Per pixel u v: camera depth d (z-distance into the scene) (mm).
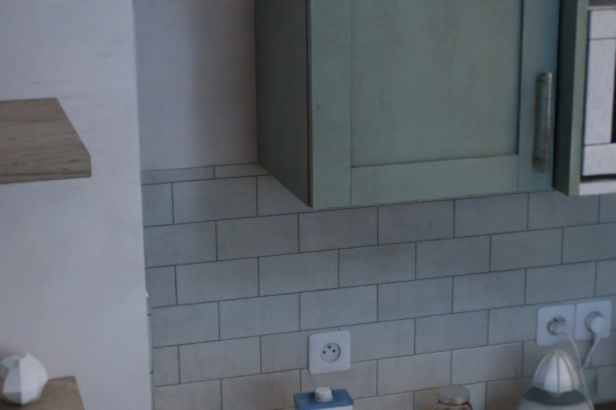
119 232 1478
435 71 1884
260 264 2236
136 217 1479
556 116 1953
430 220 2309
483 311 2390
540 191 2361
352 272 2291
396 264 2312
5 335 1471
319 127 1846
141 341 1521
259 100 2127
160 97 2114
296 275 2261
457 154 1929
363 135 1877
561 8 1907
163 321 2211
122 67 1430
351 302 2306
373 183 1893
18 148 1157
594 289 2450
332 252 2270
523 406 2277
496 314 2400
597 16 1866
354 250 2281
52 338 1488
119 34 1419
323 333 2298
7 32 1384
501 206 2344
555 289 2423
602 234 2422
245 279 2235
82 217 1461
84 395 1518
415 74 1876
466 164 1929
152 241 2168
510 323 2414
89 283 1484
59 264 1468
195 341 2238
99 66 1422
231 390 2282
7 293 1459
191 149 2152
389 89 1870
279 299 2264
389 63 1860
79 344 1499
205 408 2277
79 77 1419
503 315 2405
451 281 2354
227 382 2276
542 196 2363
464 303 2374
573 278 2428
